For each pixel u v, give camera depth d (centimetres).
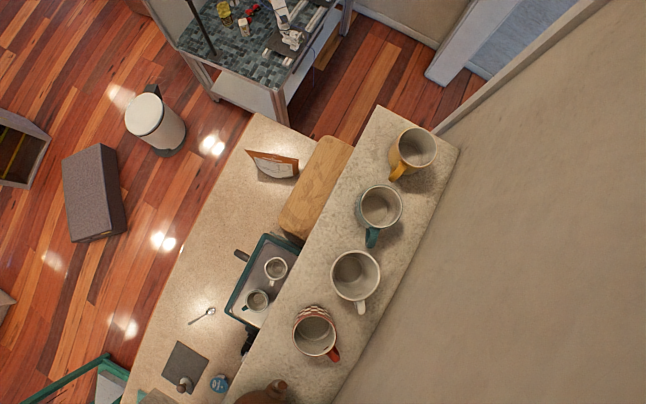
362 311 61.4
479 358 30.7
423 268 61.6
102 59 229.0
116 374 191.6
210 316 126.5
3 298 200.1
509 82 59.5
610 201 22.0
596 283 20.0
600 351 16.8
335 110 228.7
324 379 68.1
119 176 220.3
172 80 228.1
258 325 96.3
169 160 222.4
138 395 120.5
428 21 210.6
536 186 36.1
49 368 202.5
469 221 51.8
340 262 70.0
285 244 99.3
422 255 65.8
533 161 39.2
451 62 201.0
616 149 23.1
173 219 218.7
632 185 20.0
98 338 207.8
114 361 206.5
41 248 212.4
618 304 17.2
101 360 191.5
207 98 227.3
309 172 114.4
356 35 235.0
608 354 16.2
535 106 44.2
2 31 230.2
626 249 18.4
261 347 68.5
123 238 216.2
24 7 233.2
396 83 232.0
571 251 24.9
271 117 202.8
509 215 39.9
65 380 147.9
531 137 42.2
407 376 43.8
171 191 220.4
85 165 197.8
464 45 178.2
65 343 205.6
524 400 20.9
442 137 97.1
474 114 75.1
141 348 123.9
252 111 205.7
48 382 201.3
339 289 62.0
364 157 72.9
